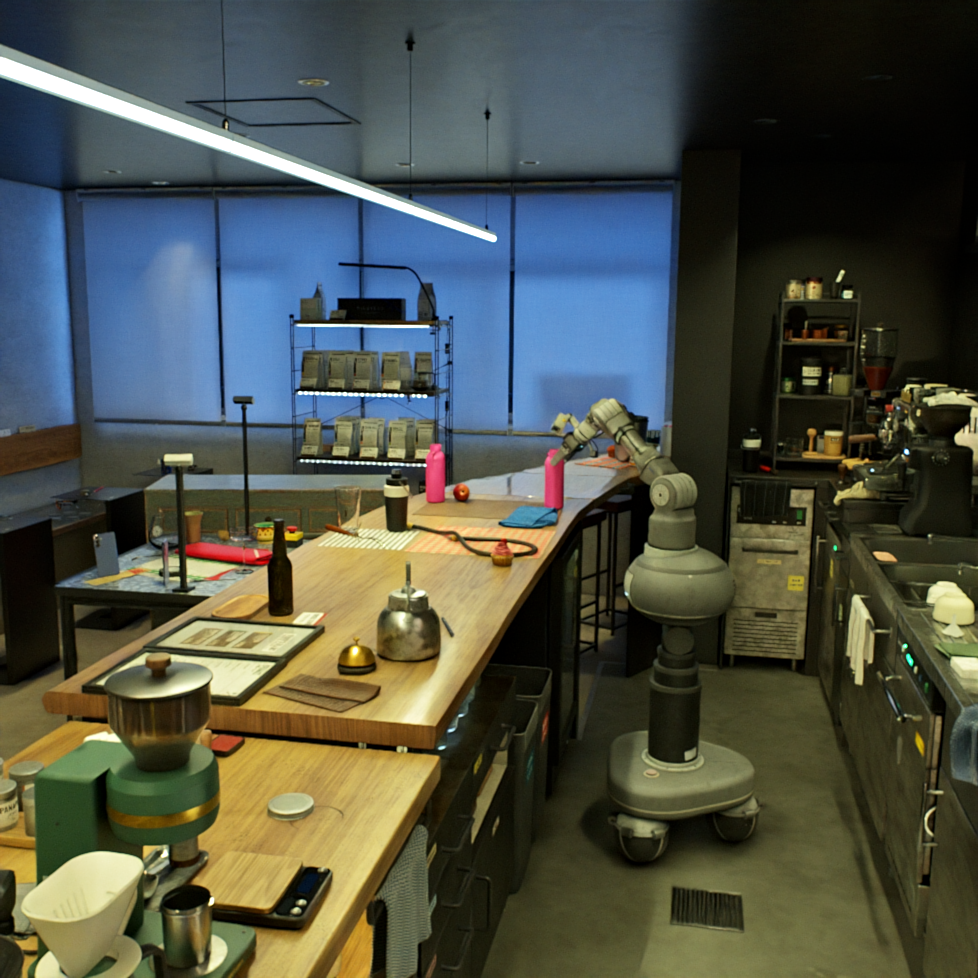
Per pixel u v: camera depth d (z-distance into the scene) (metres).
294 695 1.986
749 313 5.260
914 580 3.498
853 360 5.197
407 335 6.196
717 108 3.746
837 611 4.259
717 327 4.800
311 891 1.380
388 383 5.907
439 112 3.871
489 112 3.862
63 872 1.062
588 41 2.836
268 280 6.314
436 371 6.196
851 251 5.118
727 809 3.296
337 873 1.460
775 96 3.530
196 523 4.376
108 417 6.675
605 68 3.148
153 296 6.480
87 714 1.997
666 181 5.720
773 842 3.363
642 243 5.842
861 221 5.087
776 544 4.845
